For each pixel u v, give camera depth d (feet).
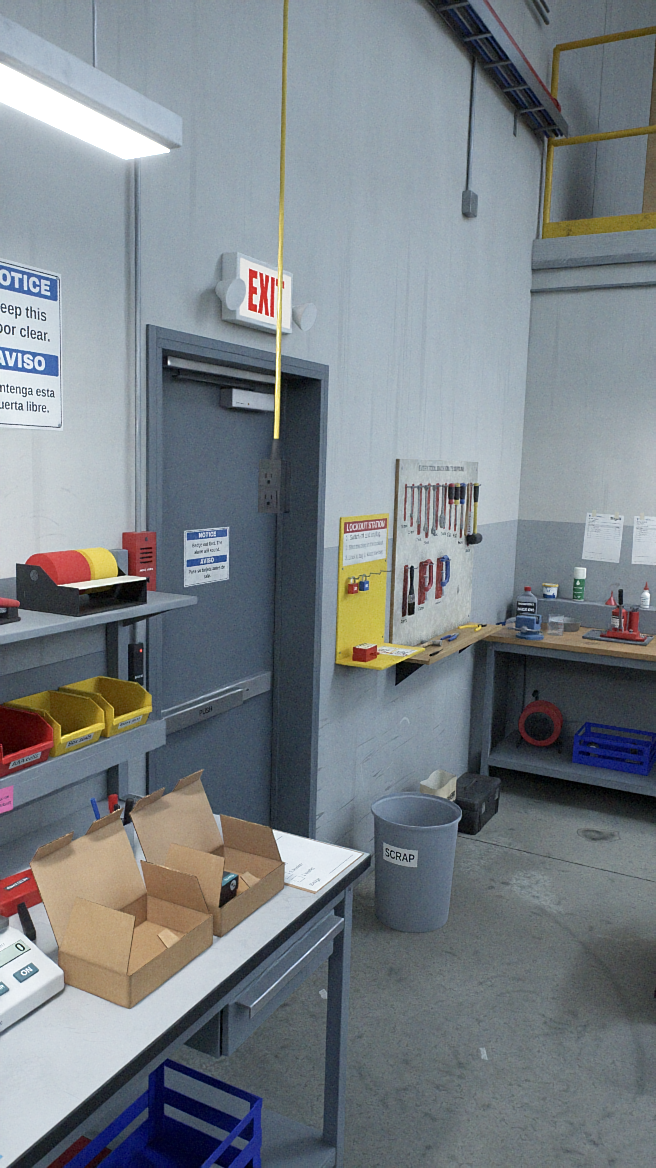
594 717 17.861
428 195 12.687
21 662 6.777
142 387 7.699
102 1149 6.465
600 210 21.997
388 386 12.102
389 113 11.367
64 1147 4.176
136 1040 4.551
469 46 13.357
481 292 15.000
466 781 15.377
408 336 12.531
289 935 5.746
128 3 7.124
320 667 11.110
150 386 7.730
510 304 16.434
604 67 21.013
